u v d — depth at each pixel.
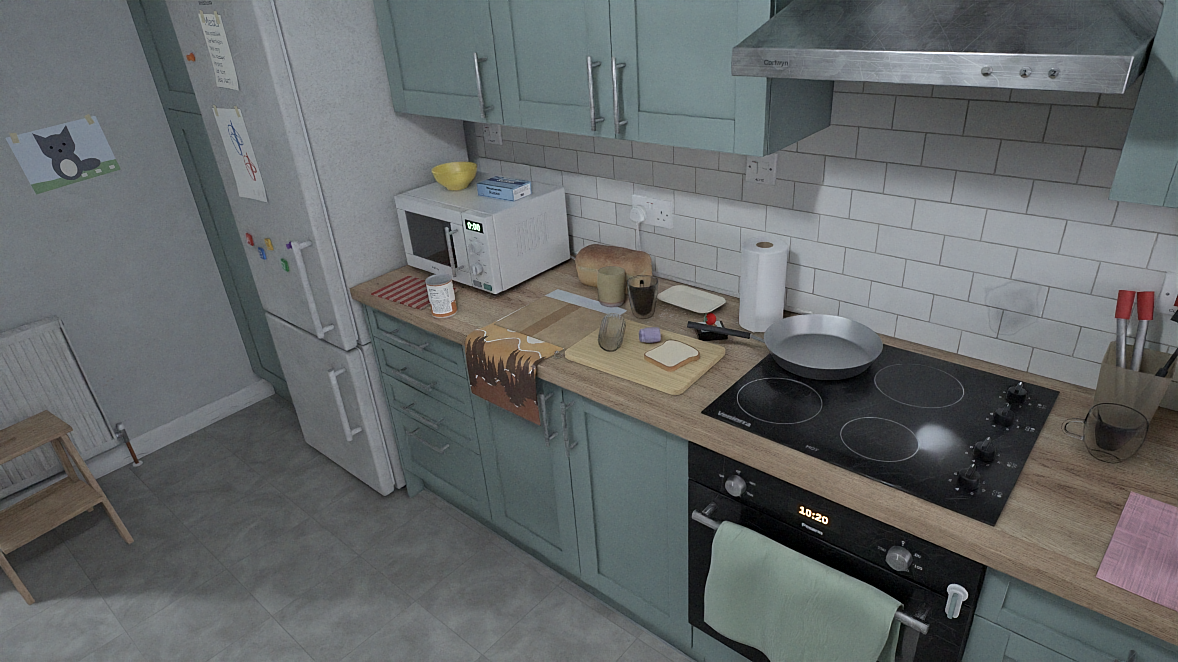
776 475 1.409
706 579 1.703
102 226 2.789
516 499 2.224
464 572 2.398
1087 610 1.127
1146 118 1.044
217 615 2.307
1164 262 1.365
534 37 1.769
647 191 2.132
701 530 1.642
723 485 1.533
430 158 2.455
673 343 1.786
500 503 2.288
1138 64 0.977
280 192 2.245
